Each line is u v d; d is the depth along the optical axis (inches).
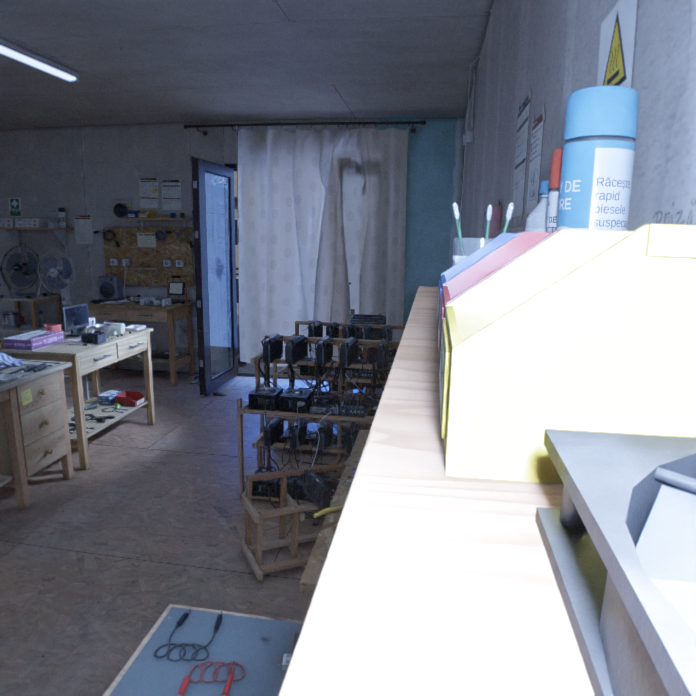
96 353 136.93
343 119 200.42
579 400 6.07
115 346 145.30
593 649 3.49
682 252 5.52
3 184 225.72
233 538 105.97
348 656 3.63
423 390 10.10
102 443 152.06
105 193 219.82
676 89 19.40
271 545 100.88
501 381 6.15
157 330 228.68
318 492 97.07
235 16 105.57
